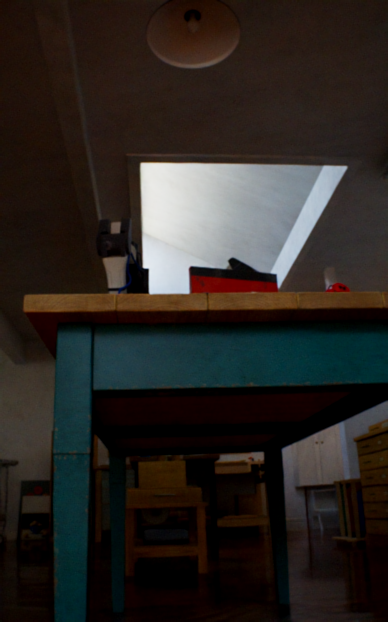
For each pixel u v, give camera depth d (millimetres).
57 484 918
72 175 3723
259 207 5553
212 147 3705
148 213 6767
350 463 4990
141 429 1584
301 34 2795
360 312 1022
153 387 992
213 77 3080
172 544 3219
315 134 3600
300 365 1025
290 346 1036
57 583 868
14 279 5680
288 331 1046
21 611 2035
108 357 1005
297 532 6636
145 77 3060
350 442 5056
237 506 6876
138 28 2727
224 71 3038
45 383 7543
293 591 2340
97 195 4163
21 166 3814
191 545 3191
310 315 1027
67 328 1008
